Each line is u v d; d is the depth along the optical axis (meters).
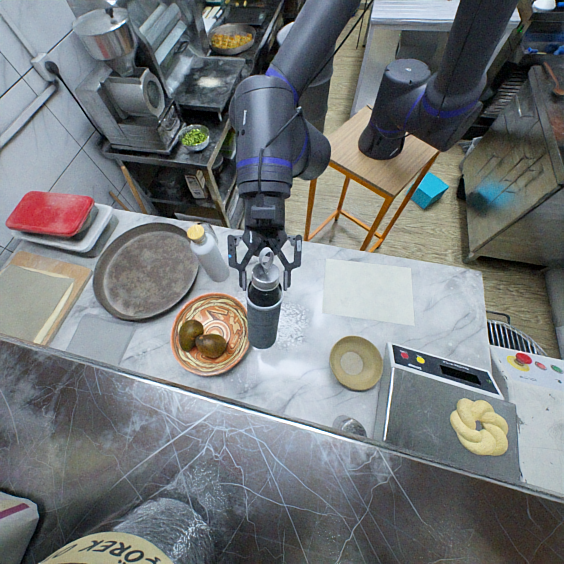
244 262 0.444
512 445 0.552
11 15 0.879
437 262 1.830
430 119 0.803
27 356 0.199
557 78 1.357
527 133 1.384
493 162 1.628
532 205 1.259
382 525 0.143
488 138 1.734
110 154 1.293
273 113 0.369
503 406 0.583
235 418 0.171
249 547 0.143
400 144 1.039
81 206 0.898
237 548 0.143
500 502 0.144
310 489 0.152
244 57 1.552
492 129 1.709
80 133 1.195
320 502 0.149
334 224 2.029
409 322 0.779
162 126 1.152
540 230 1.374
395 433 0.576
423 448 0.561
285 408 0.706
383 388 0.669
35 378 0.191
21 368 0.195
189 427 0.170
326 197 2.149
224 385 0.742
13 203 0.990
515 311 1.649
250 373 0.751
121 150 1.287
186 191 1.613
